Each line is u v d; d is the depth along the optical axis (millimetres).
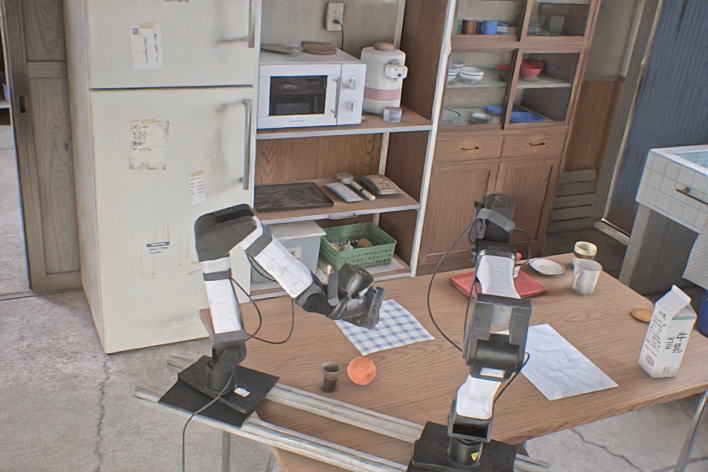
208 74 2603
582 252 2410
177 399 1611
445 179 3591
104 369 2882
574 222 4518
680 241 3696
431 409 1719
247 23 2585
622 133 4476
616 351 2018
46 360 2900
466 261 3896
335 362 1748
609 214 4684
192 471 2438
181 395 1625
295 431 1608
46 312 3203
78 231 3298
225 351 1575
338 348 1909
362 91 3120
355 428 1635
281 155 3604
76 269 3369
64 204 3219
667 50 4161
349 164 3793
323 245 3626
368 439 1606
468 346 1264
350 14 3445
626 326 2144
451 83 3501
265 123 2993
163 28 2472
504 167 3707
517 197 3844
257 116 2968
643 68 4324
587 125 4383
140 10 2417
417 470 1482
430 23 3361
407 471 1477
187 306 2968
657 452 2737
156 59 2504
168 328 2974
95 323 3076
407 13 3526
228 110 2691
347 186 3592
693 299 3774
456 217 3724
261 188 3443
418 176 3601
